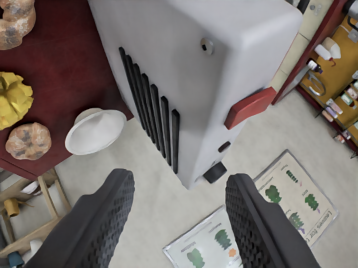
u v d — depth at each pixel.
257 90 0.117
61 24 0.218
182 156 0.225
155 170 1.512
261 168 1.503
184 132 0.171
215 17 0.070
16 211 1.191
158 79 0.154
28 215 1.333
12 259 1.006
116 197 0.084
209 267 1.184
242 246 0.074
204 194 1.426
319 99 1.674
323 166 1.488
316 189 1.393
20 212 1.339
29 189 1.205
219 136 0.147
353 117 1.413
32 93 0.266
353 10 0.839
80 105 0.354
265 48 0.077
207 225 1.316
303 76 1.653
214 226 1.311
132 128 1.674
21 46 0.203
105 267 0.066
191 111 0.133
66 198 1.393
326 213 1.299
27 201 1.383
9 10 0.146
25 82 0.244
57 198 1.406
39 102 0.287
